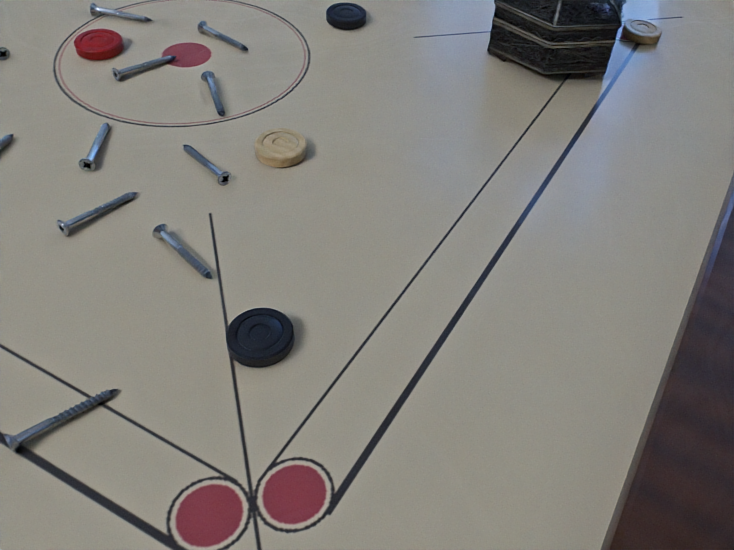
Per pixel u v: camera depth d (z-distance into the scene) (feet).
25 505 0.926
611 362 1.177
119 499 0.943
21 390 1.040
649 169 1.551
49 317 1.134
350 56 1.756
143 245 1.259
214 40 1.748
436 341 1.173
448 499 0.985
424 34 1.864
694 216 1.455
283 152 1.435
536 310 1.240
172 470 0.977
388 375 1.118
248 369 1.101
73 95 1.541
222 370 1.096
